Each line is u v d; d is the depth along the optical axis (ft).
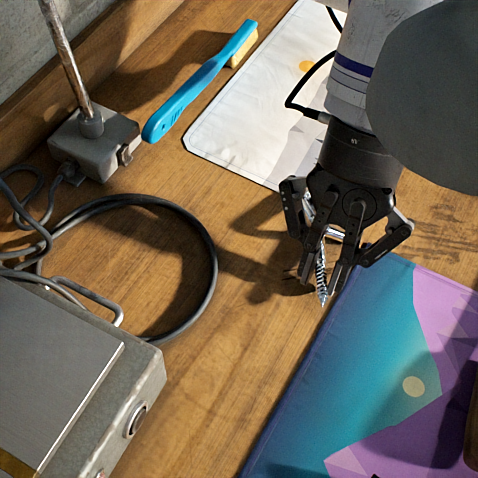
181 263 2.281
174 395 2.002
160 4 2.978
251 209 2.403
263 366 2.043
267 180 2.473
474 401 1.861
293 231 2.098
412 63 1.324
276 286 2.208
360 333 2.085
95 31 2.647
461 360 2.015
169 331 2.106
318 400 1.964
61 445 1.685
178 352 2.085
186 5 3.135
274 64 2.851
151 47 2.967
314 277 2.221
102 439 1.690
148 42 2.988
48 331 1.835
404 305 2.135
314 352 2.055
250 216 2.384
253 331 2.115
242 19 3.051
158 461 1.889
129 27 2.840
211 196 2.448
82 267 2.292
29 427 1.677
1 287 1.927
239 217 2.384
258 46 2.934
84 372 1.758
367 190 1.958
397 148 1.378
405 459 1.852
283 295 2.186
